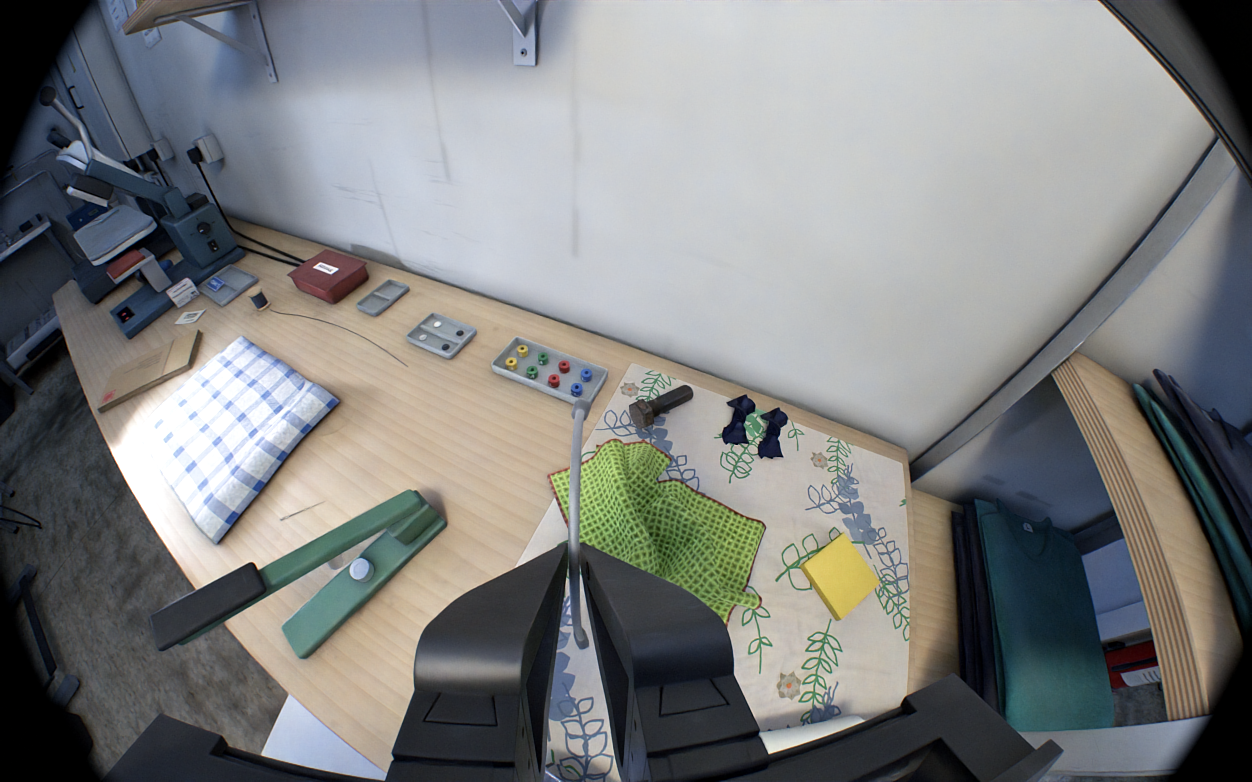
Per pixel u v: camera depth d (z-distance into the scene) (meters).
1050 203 0.234
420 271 0.664
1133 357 0.265
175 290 0.510
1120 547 0.807
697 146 0.349
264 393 0.431
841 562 0.376
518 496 0.406
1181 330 0.214
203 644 0.717
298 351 0.500
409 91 0.395
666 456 0.457
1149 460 0.190
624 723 0.072
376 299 0.595
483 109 0.390
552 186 0.443
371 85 0.401
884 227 0.330
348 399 0.456
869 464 0.484
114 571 0.725
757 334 0.492
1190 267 0.179
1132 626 0.623
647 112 0.340
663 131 0.350
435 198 0.520
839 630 0.335
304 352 0.500
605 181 0.415
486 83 0.364
